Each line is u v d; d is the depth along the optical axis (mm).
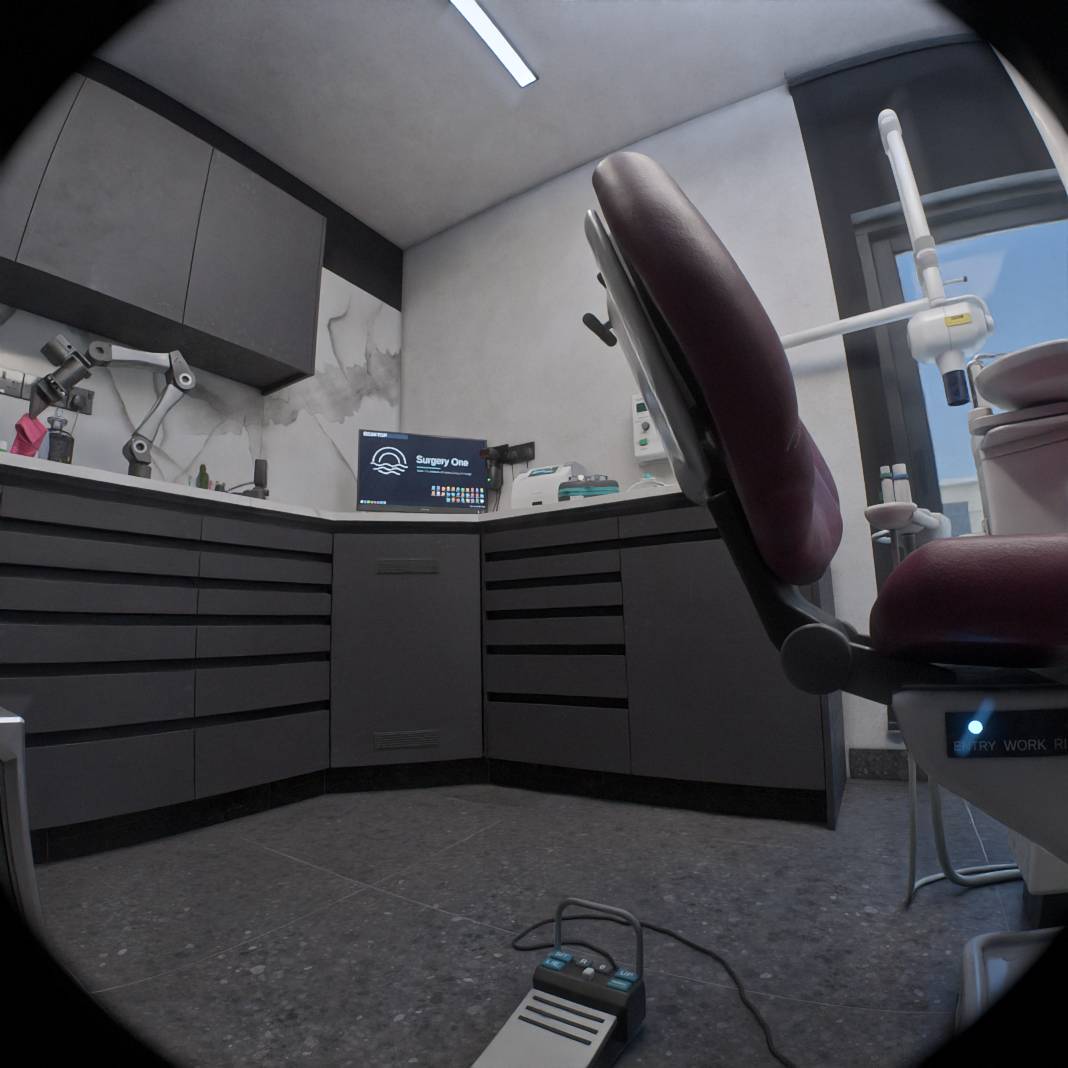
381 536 1975
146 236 1670
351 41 1953
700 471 590
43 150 1361
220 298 1895
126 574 1380
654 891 1114
